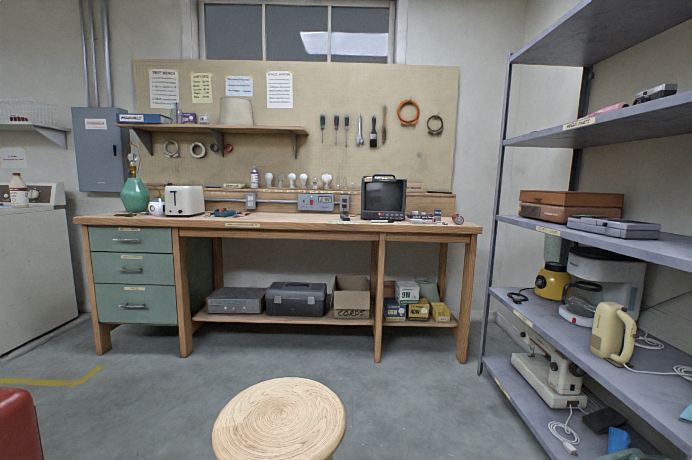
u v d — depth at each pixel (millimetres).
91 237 1858
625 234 995
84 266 2546
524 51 1459
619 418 1290
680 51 1166
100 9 2240
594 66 1603
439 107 2326
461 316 1996
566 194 1309
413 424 1489
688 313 1123
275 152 2373
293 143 2255
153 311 1934
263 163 2386
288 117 2333
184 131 2310
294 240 2519
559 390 1406
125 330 2319
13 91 2326
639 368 1009
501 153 1664
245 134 2351
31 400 704
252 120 2226
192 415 1505
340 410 718
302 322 2054
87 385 1690
